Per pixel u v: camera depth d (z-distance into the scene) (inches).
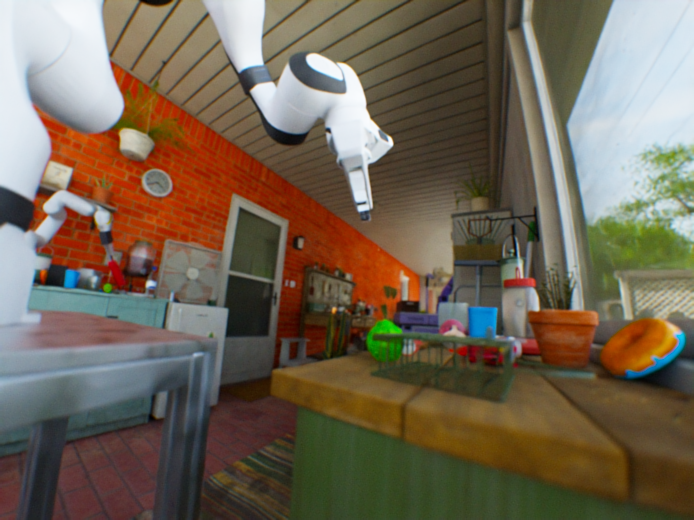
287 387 9.51
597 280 24.22
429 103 78.89
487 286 66.03
